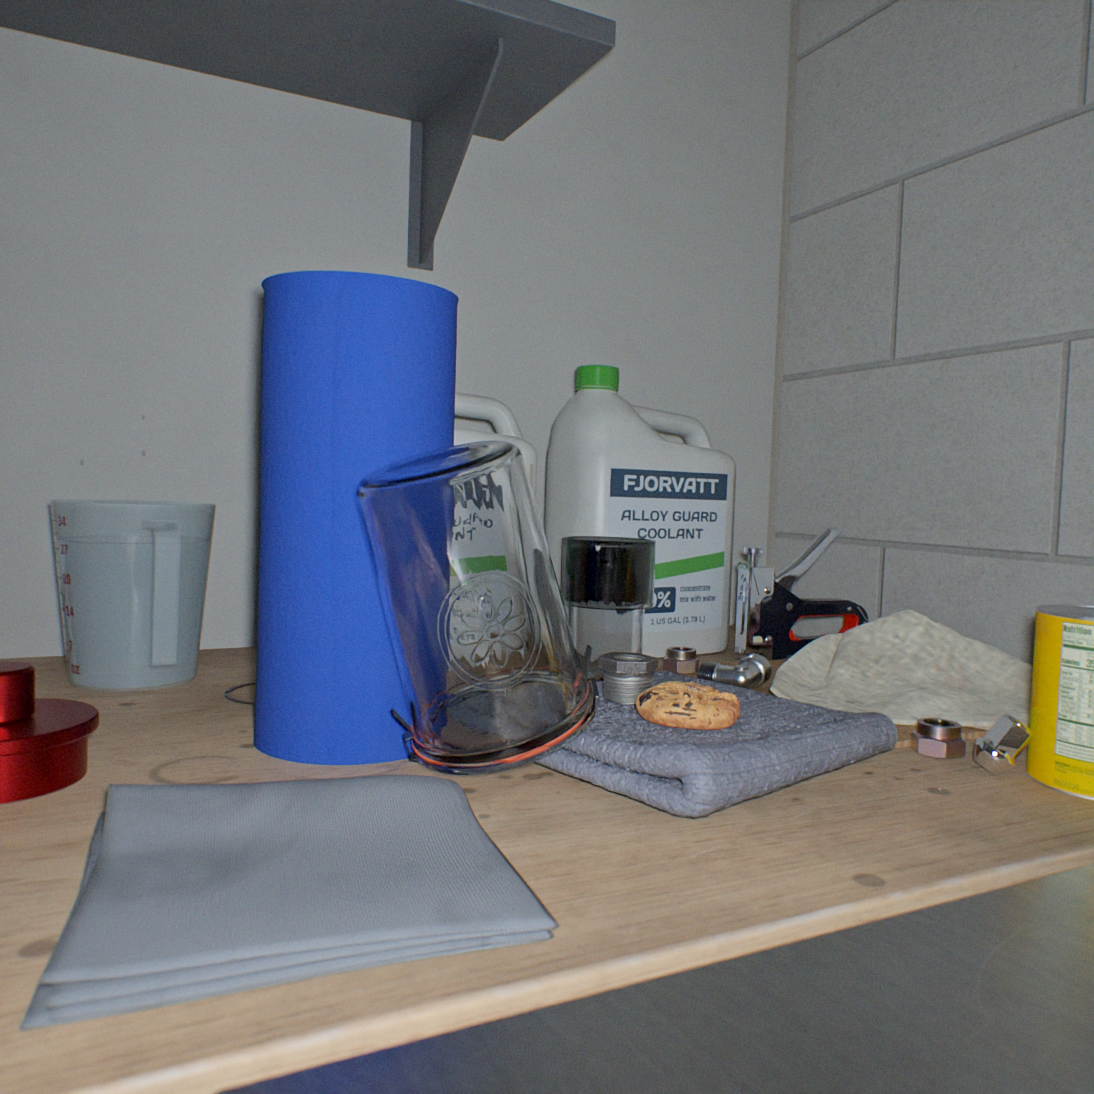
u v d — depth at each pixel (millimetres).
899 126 984
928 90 950
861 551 1029
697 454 879
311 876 350
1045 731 514
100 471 808
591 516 832
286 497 509
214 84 832
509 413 813
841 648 754
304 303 499
